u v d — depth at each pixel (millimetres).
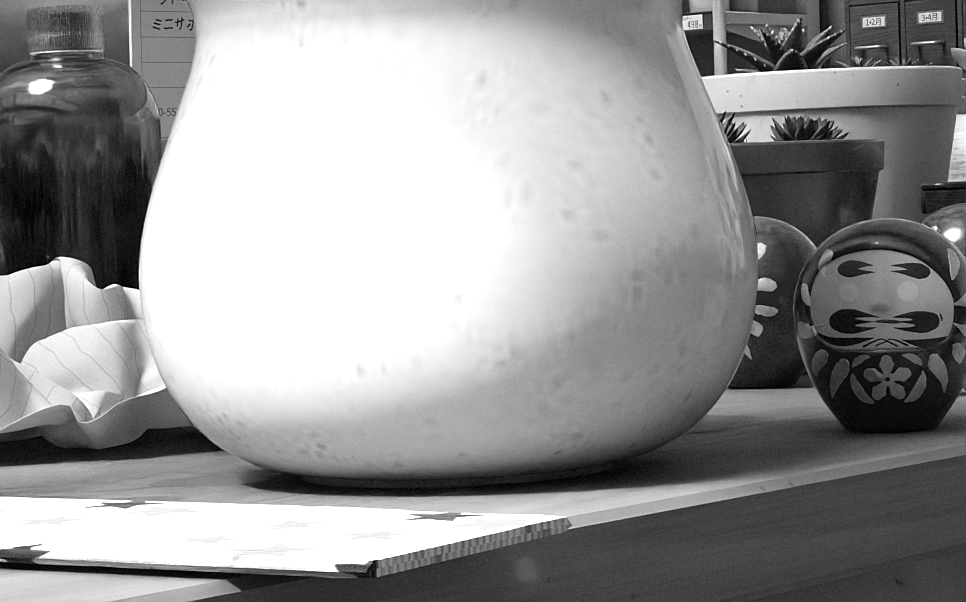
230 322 584
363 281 569
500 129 574
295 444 591
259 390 585
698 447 675
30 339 771
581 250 573
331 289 571
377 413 576
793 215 1020
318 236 572
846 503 613
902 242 687
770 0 6259
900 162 1179
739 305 608
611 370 580
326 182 574
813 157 1018
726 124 1031
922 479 638
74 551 486
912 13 5626
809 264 699
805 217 1023
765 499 589
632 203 580
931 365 684
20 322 766
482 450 583
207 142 597
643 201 582
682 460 644
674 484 592
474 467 589
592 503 562
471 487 603
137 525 516
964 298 687
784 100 1169
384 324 569
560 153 576
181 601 459
